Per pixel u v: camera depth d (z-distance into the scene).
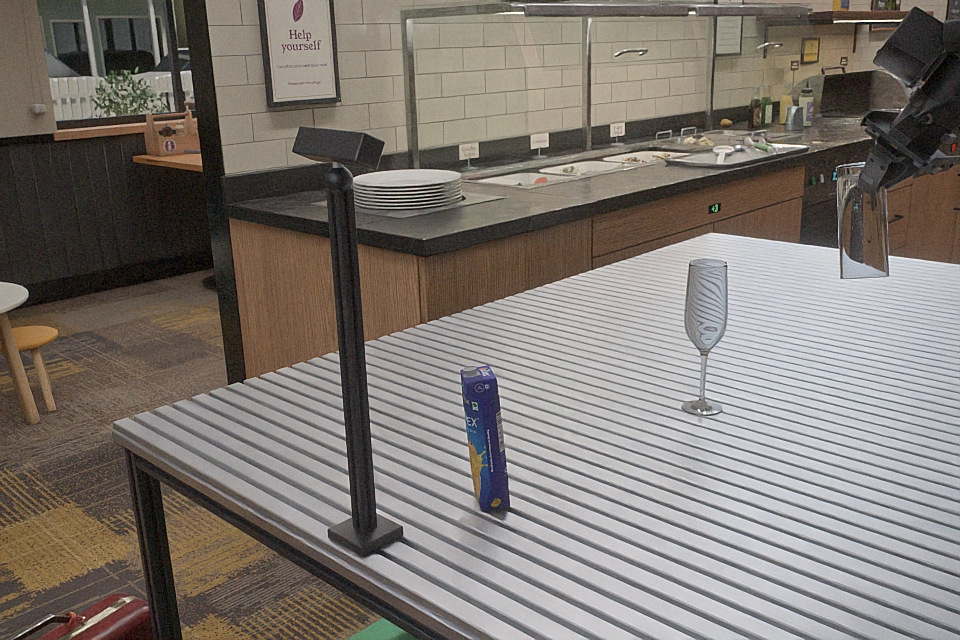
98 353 4.115
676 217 2.597
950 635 0.807
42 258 4.937
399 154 2.808
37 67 4.744
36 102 4.772
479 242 2.010
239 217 2.385
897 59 0.985
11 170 4.746
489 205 2.264
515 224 2.084
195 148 5.197
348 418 0.955
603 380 1.449
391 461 1.180
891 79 4.373
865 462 1.141
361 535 0.980
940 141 1.000
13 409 3.491
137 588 2.294
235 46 2.369
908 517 1.004
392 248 1.968
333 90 2.598
